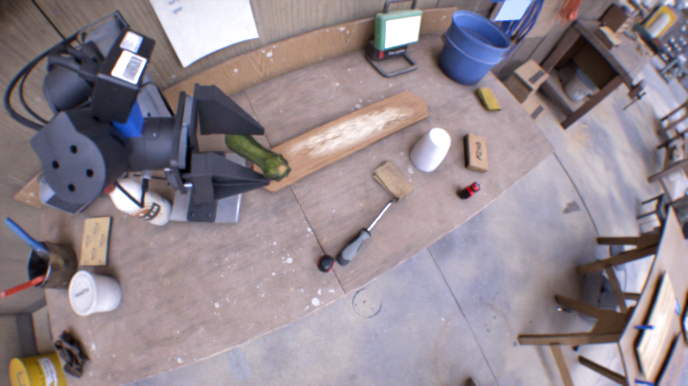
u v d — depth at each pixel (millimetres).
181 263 511
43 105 358
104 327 444
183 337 451
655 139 1819
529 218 1416
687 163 959
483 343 1146
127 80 127
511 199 1469
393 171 578
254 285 498
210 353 442
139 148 203
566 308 1168
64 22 264
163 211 511
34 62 176
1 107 273
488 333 1166
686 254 541
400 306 1251
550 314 1168
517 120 663
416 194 570
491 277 1287
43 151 115
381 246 527
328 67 723
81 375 384
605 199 1460
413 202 563
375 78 706
